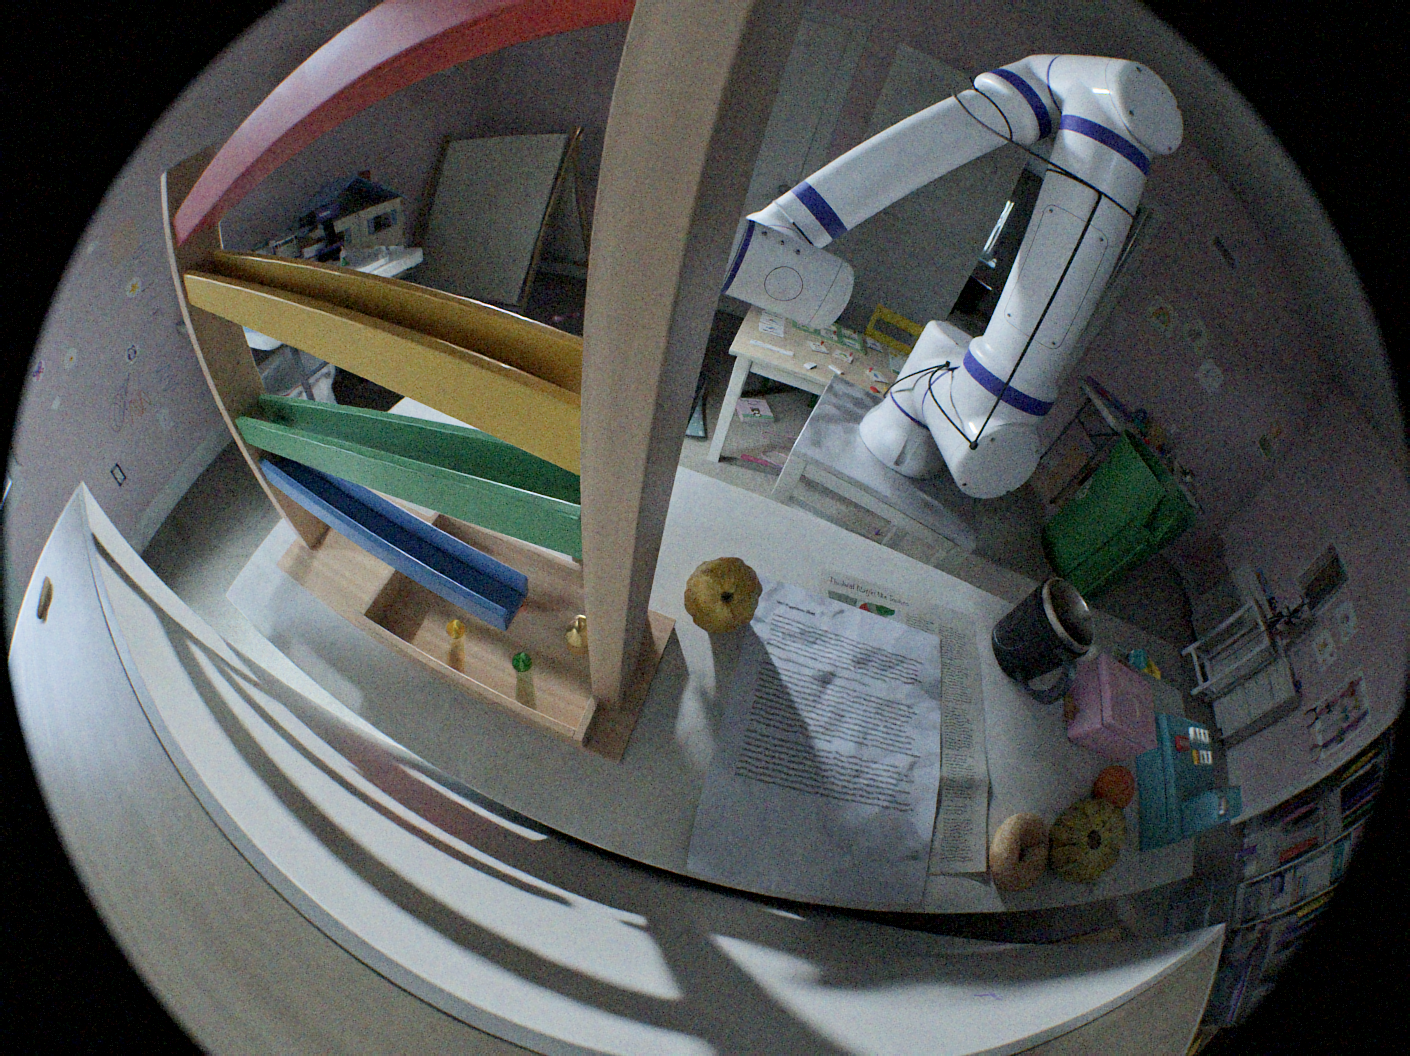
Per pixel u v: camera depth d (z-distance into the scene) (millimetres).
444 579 237
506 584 267
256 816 64
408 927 72
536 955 99
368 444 185
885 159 363
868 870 279
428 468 152
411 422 170
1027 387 457
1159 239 1031
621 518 129
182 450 876
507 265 1791
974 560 1703
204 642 175
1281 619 978
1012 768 355
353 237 1159
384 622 297
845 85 1209
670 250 66
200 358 125
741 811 296
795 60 1156
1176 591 2296
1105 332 1683
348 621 294
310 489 240
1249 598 1431
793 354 1308
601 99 1505
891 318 1831
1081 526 1642
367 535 229
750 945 220
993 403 505
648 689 325
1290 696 808
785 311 452
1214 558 2100
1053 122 228
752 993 119
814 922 414
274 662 823
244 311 96
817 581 440
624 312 78
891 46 923
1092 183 220
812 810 304
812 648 392
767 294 427
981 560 1716
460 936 85
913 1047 64
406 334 100
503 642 318
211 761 65
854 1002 115
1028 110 227
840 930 365
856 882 272
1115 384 1880
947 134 309
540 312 2154
